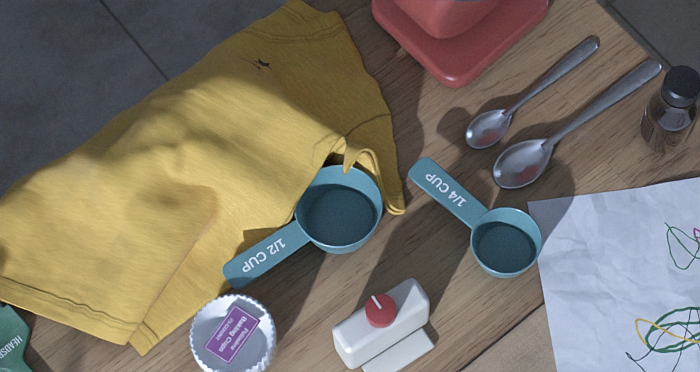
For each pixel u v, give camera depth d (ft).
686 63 7.889
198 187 4.270
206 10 7.976
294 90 4.487
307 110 4.478
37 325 4.245
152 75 7.827
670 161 4.458
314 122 4.262
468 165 4.446
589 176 4.437
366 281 4.306
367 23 4.622
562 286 4.290
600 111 4.491
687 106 4.209
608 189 4.422
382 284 4.303
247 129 4.279
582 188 4.422
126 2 7.988
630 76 4.544
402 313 4.063
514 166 4.437
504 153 4.428
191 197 4.250
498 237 4.351
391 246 4.347
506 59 4.580
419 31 4.533
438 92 4.535
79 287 4.234
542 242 4.354
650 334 4.237
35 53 7.868
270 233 4.256
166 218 4.203
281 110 4.272
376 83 4.494
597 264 4.315
